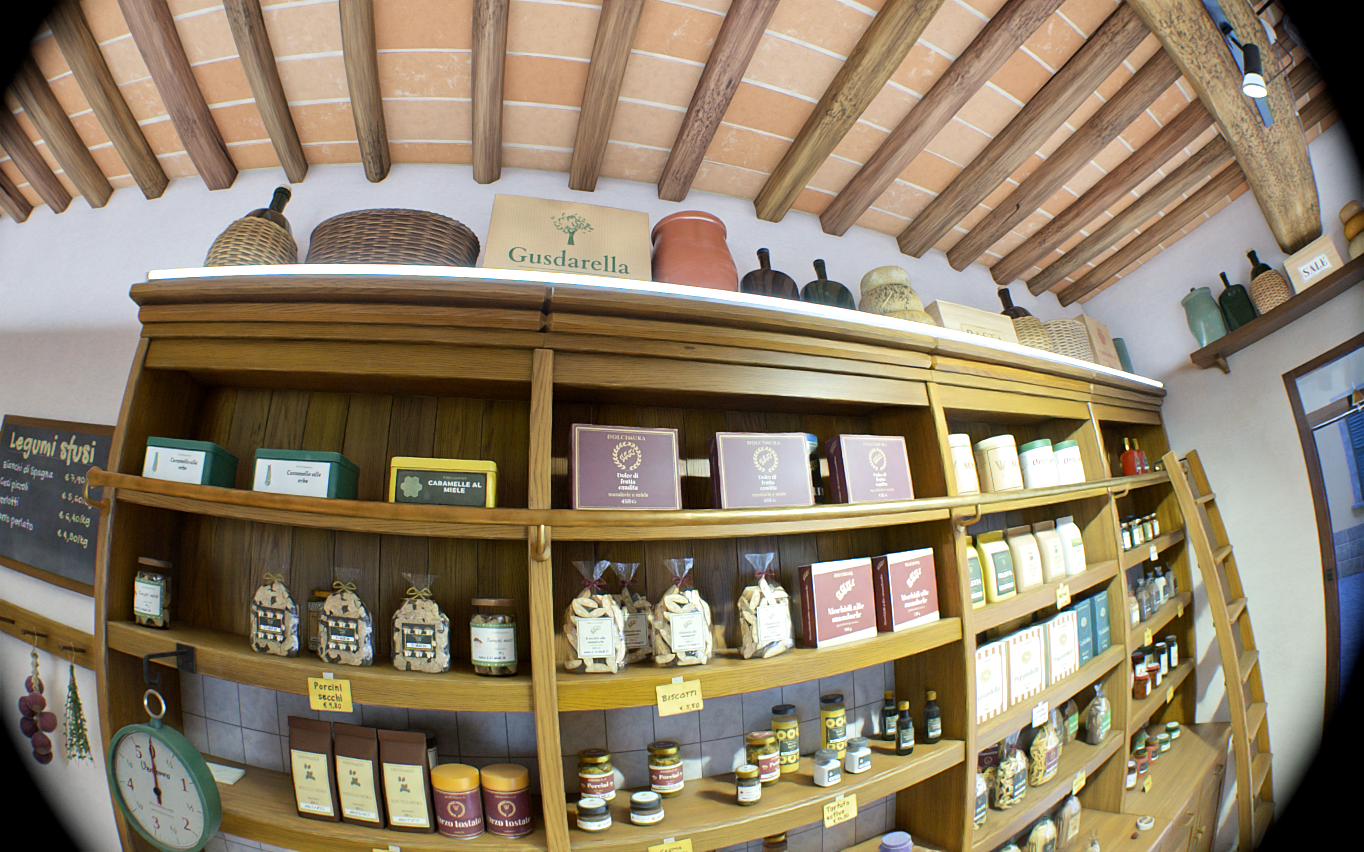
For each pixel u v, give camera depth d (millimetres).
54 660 492
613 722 921
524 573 984
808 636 924
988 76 931
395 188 1215
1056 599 1045
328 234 862
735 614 1074
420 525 728
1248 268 1127
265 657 586
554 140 1259
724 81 1041
